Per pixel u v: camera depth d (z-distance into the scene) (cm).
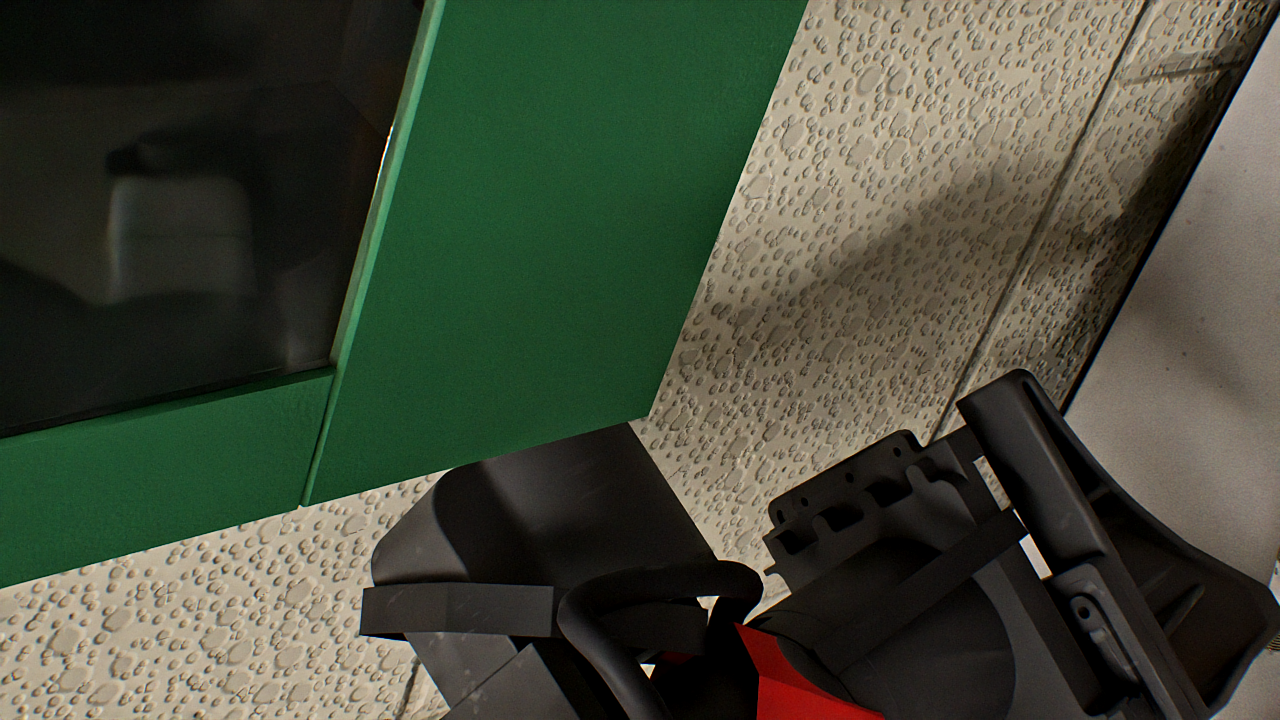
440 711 63.6
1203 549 68.4
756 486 66.9
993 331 70.2
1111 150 67.2
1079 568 53.0
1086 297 72.9
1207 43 66.6
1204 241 66.2
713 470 64.5
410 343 32.0
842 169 58.3
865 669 50.2
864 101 56.8
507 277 32.5
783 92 54.3
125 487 30.1
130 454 29.7
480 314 32.6
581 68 30.4
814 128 56.2
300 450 32.0
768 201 57.0
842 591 52.2
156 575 51.0
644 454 50.6
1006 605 52.8
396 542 49.0
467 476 48.4
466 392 33.7
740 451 64.8
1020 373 53.9
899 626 50.6
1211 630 57.0
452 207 30.6
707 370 60.6
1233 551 67.6
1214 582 57.9
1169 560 57.1
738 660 49.6
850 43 54.7
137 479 30.1
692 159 33.5
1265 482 66.2
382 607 48.9
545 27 29.4
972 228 64.9
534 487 48.6
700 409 61.8
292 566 54.2
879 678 50.2
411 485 55.2
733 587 48.5
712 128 33.3
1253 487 66.5
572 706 46.0
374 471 33.5
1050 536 54.2
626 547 48.5
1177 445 68.4
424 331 32.0
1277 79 63.2
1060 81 62.5
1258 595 58.9
